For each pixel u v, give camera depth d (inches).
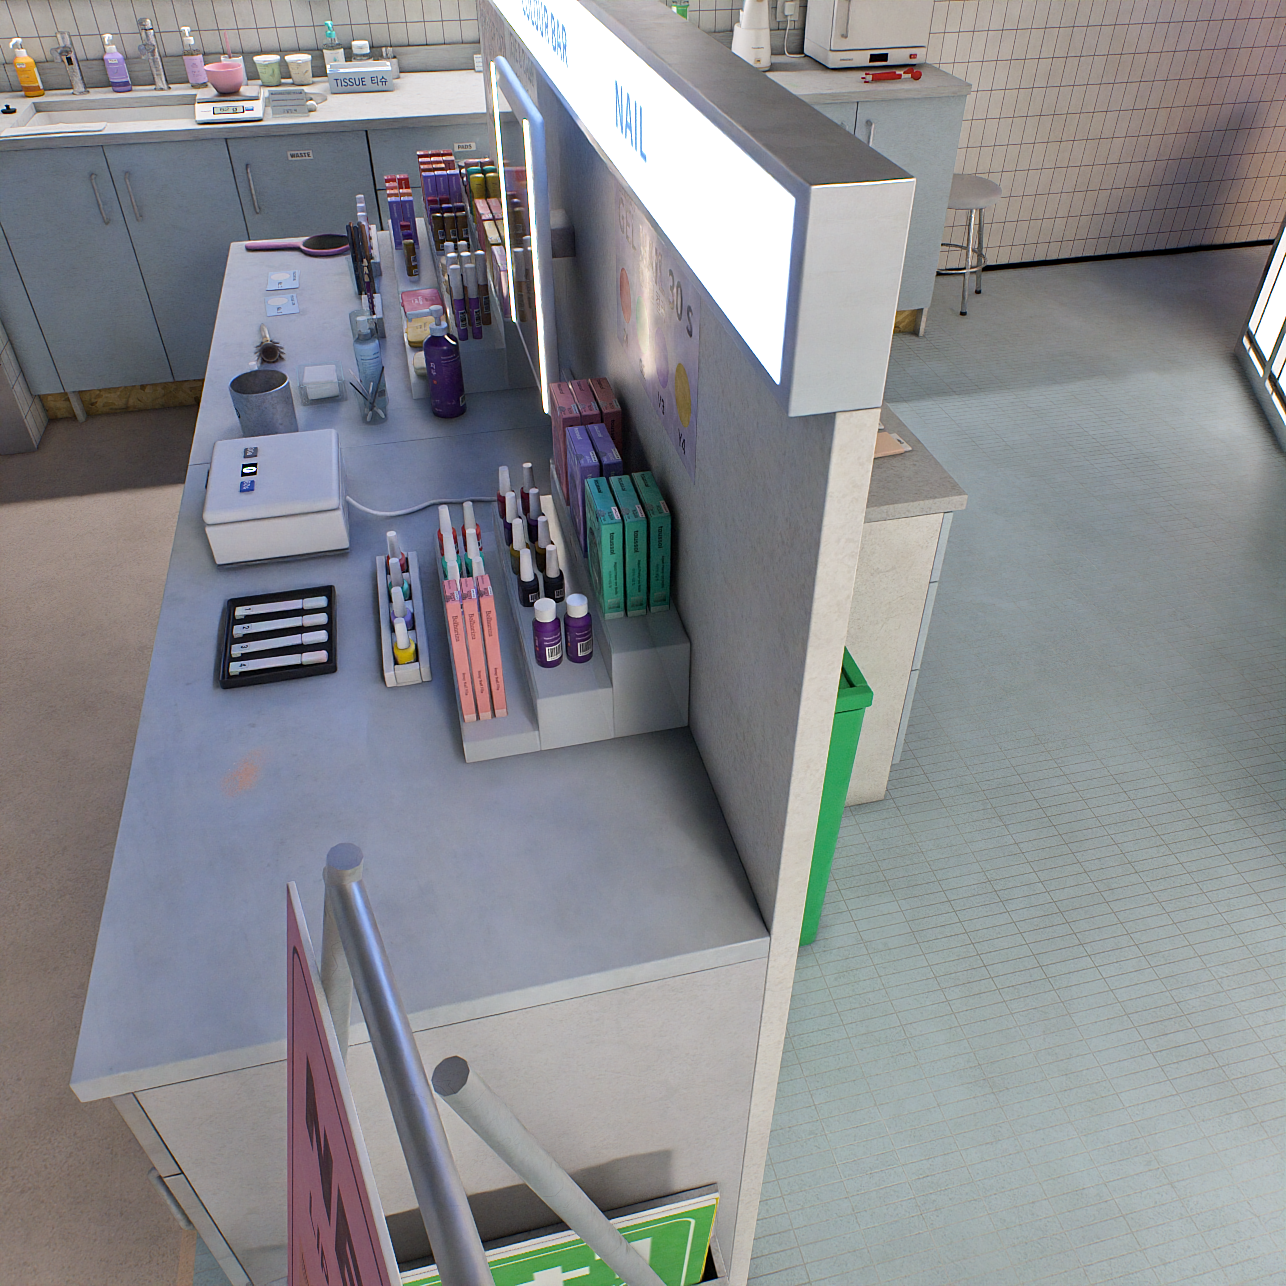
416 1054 18.18
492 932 37.47
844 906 80.99
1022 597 111.37
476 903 38.43
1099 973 76.54
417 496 59.94
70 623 107.54
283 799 42.28
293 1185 30.72
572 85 43.59
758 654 33.56
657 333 40.48
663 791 42.67
